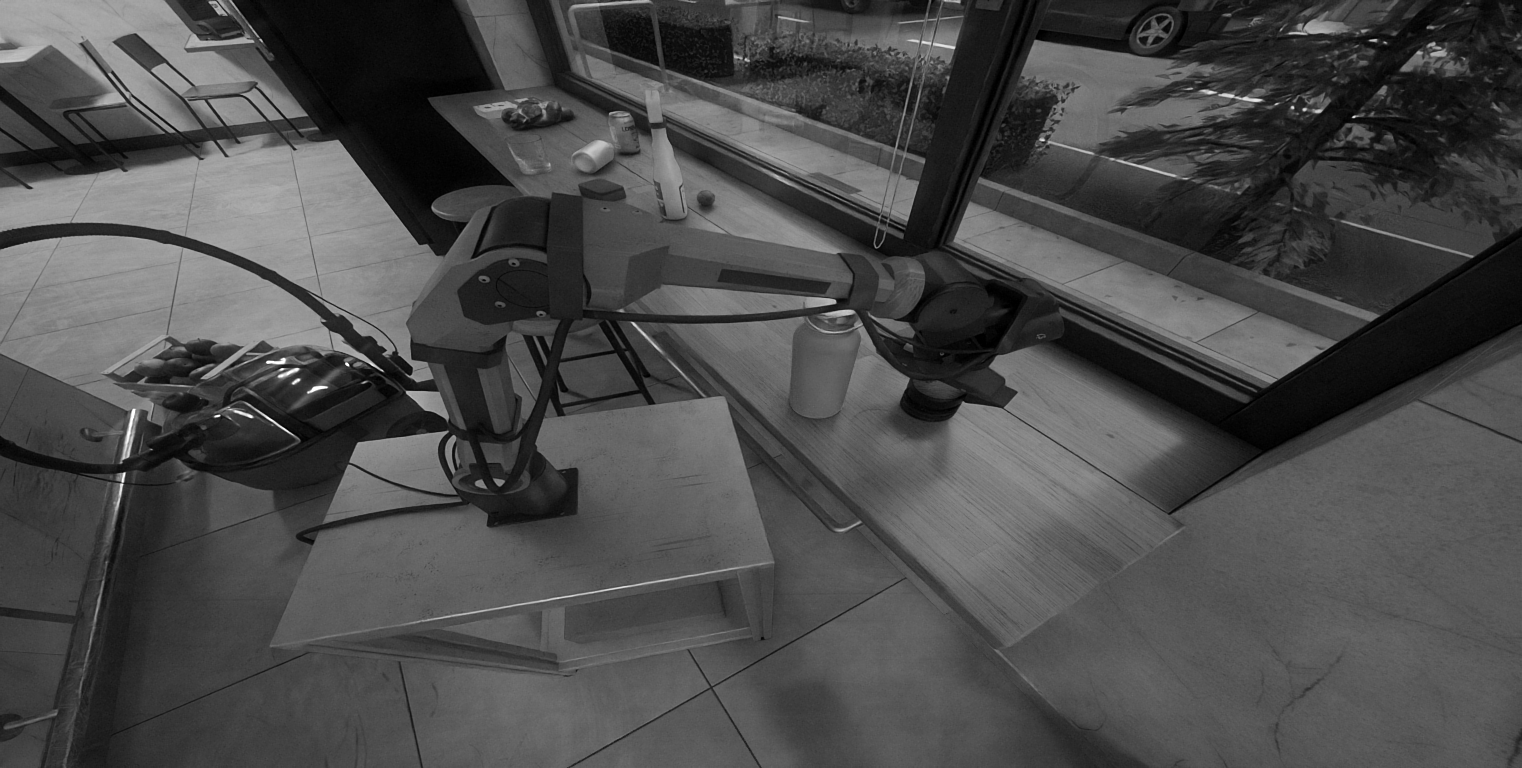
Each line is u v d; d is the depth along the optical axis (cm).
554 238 25.4
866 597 123.1
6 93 304.6
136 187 320.6
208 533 138.3
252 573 129.5
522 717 105.4
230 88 340.4
